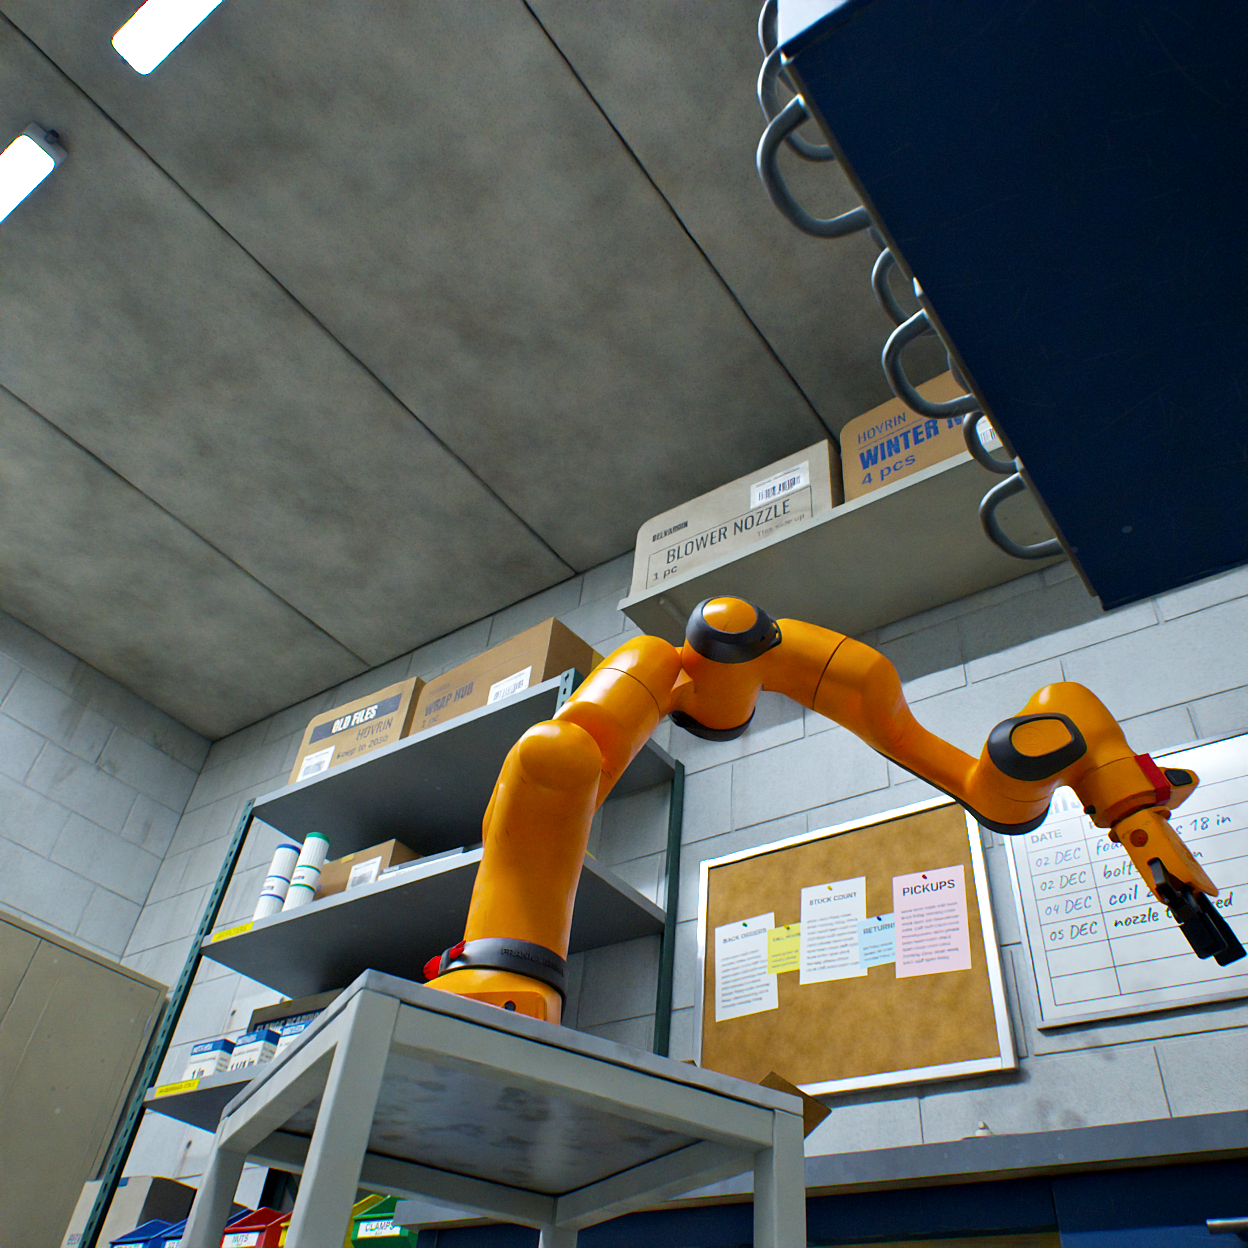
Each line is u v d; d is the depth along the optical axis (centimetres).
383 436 322.3
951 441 233.7
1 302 297.8
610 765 129.1
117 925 395.6
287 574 372.3
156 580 380.6
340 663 407.6
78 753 406.4
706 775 267.9
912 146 54.1
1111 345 61.6
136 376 313.2
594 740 118.5
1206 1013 169.8
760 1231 86.6
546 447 320.1
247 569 372.1
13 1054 309.2
